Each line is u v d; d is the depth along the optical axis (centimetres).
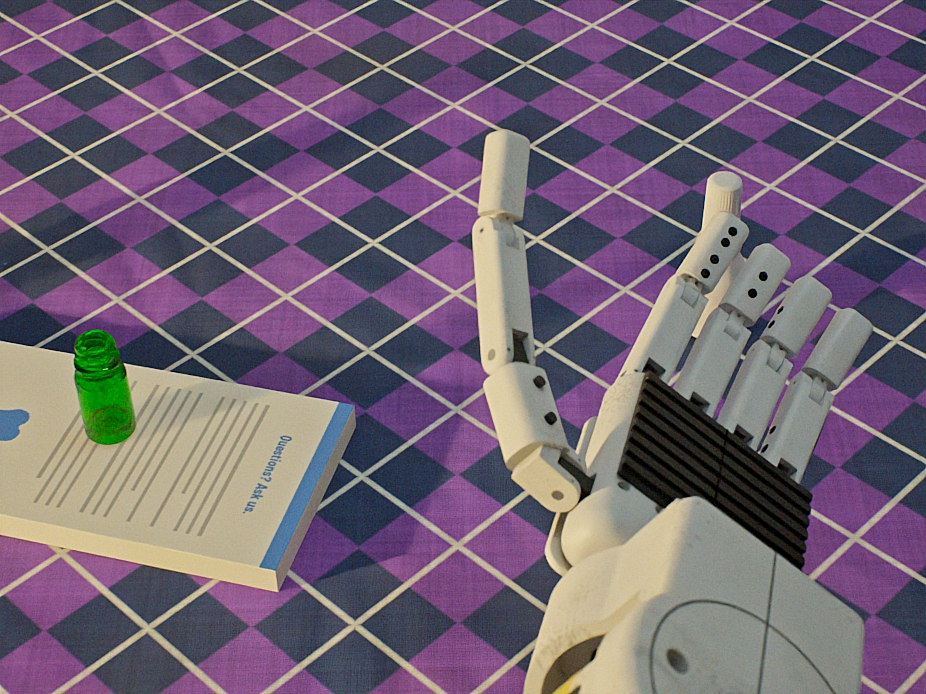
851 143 92.6
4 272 85.6
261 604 69.3
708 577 46.0
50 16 104.0
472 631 68.1
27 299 84.0
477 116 95.1
